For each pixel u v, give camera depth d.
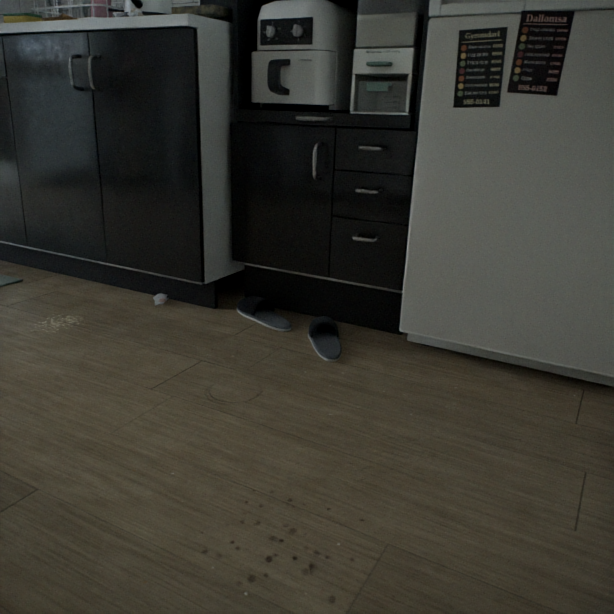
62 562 0.870
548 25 1.246
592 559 0.907
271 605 0.806
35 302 1.954
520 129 1.326
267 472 1.089
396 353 1.630
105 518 0.963
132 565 0.868
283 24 1.649
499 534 0.953
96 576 0.847
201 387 1.403
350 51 1.736
